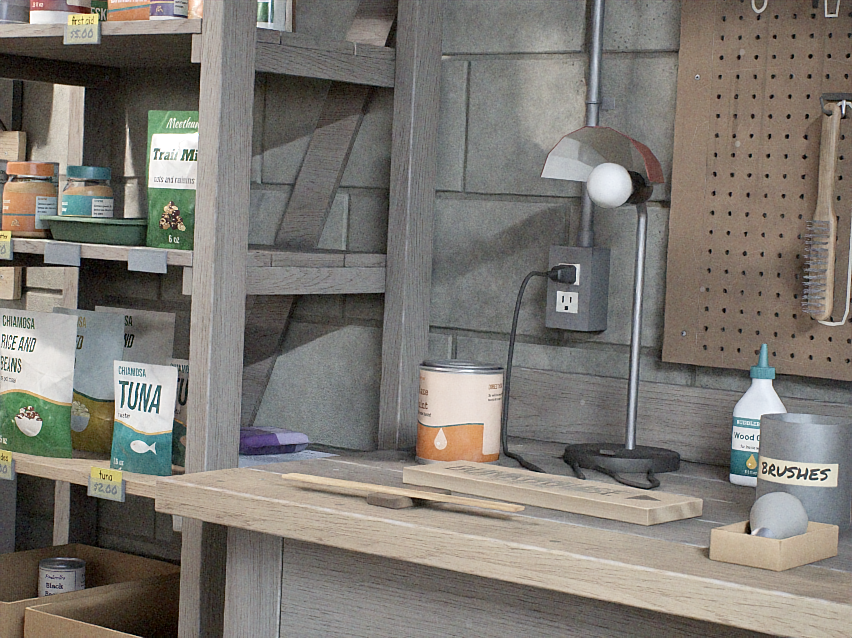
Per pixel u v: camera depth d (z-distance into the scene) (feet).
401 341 8.800
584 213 8.400
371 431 9.290
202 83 7.767
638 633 5.877
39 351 8.685
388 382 8.852
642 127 8.286
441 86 8.971
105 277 10.357
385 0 9.090
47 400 8.628
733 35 7.902
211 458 7.826
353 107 9.228
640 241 7.890
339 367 9.412
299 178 9.458
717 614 5.475
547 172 7.482
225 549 7.936
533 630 6.126
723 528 5.842
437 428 7.562
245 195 7.871
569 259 8.344
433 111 8.857
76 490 10.302
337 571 6.647
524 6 8.670
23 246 8.488
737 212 7.904
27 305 10.884
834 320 7.639
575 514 6.532
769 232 7.813
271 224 9.679
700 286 8.021
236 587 6.952
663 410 8.149
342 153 9.278
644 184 7.697
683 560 5.762
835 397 7.739
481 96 8.827
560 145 7.440
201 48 7.779
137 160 10.285
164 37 8.079
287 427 9.638
